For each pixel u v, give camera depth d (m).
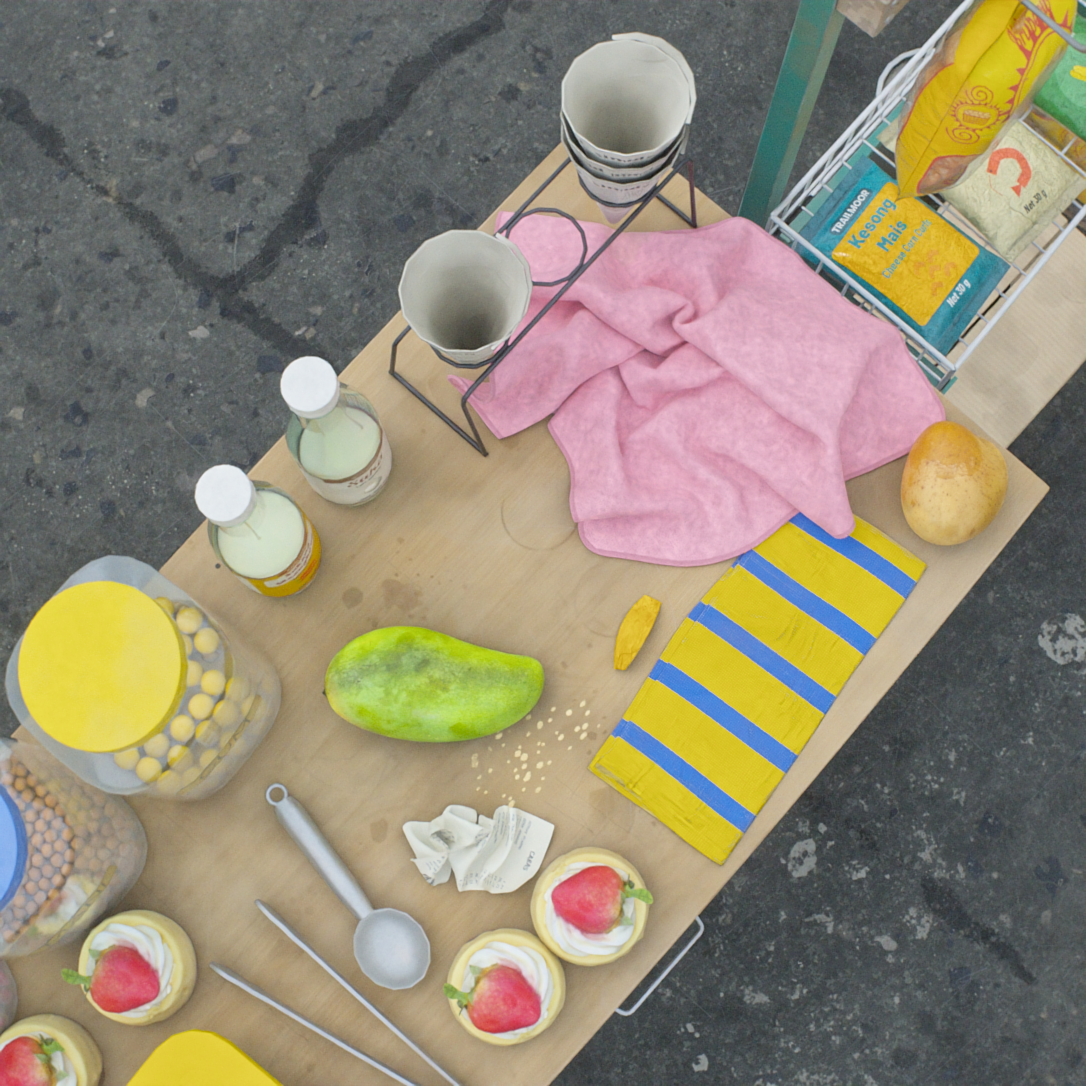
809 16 0.991
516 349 1.064
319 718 1.078
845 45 1.974
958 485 1.045
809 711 1.074
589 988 1.042
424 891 1.055
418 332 0.955
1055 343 1.690
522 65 1.970
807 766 1.069
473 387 1.016
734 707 1.075
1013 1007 1.746
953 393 1.679
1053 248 1.277
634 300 1.079
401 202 1.935
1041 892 1.771
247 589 1.095
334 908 1.053
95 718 0.863
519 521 1.103
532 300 1.127
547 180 1.043
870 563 1.092
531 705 1.053
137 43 1.983
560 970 1.018
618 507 1.072
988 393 1.679
